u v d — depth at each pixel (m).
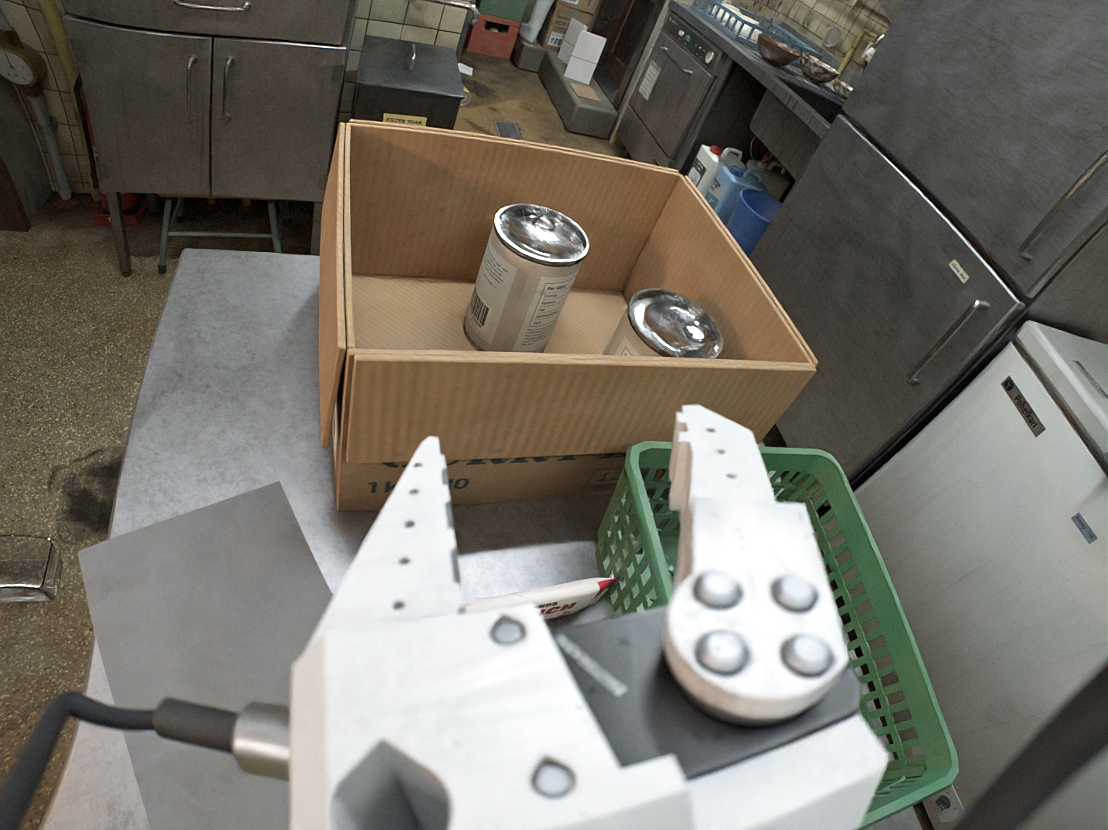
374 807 0.055
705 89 2.095
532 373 0.306
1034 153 0.918
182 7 0.900
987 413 1.068
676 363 0.338
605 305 0.600
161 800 0.223
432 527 0.097
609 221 0.548
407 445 0.321
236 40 0.988
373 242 0.494
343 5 1.003
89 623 0.834
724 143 2.307
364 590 0.082
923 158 1.176
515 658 0.065
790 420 1.603
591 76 2.904
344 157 0.373
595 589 0.351
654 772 0.052
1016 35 0.928
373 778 0.054
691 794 0.054
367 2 1.351
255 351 0.428
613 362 0.320
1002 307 1.010
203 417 0.376
